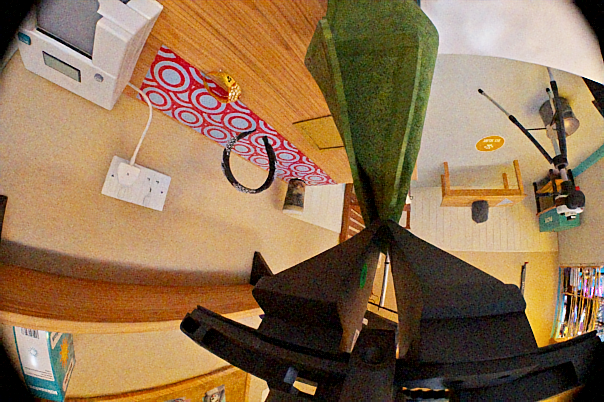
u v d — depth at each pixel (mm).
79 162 241
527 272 1351
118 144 313
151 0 120
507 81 637
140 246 360
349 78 99
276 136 462
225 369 505
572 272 852
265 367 53
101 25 86
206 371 454
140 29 125
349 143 97
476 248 1835
